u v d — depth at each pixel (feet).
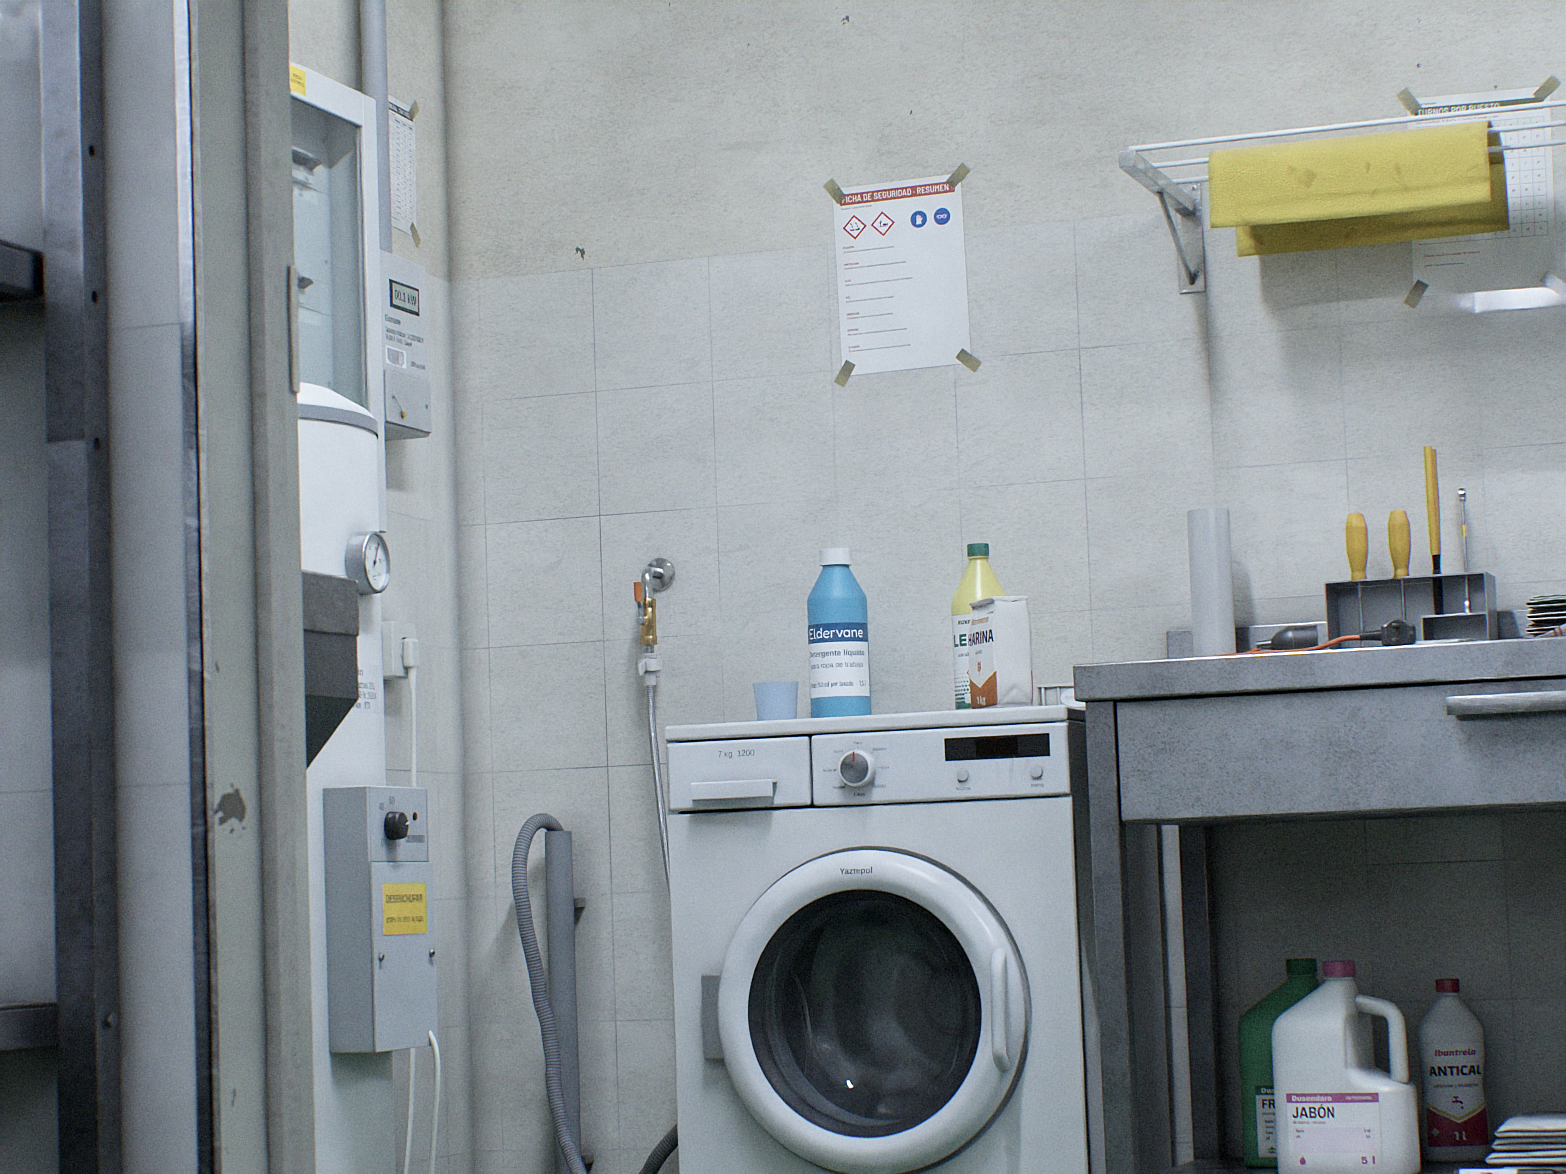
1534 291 16.906
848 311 18.067
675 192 18.441
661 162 18.481
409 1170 17.660
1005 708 15.798
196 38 7.868
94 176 7.834
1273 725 15.226
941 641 17.770
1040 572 17.624
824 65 18.215
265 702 7.951
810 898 15.891
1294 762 15.183
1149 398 17.503
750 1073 15.909
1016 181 17.820
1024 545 17.662
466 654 18.644
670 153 18.468
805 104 18.234
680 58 18.489
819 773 16.054
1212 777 15.298
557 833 18.162
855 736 16.011
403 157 18.366
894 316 17.981
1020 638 16.156
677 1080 16.187
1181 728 15.360
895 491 17.911
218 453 7.851
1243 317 17.374
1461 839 16.826
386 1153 13.803
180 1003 7.672
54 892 7.666
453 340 18.807
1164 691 15.358
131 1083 7.697
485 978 18.467
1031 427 17.696
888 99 18.083
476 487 18.697
